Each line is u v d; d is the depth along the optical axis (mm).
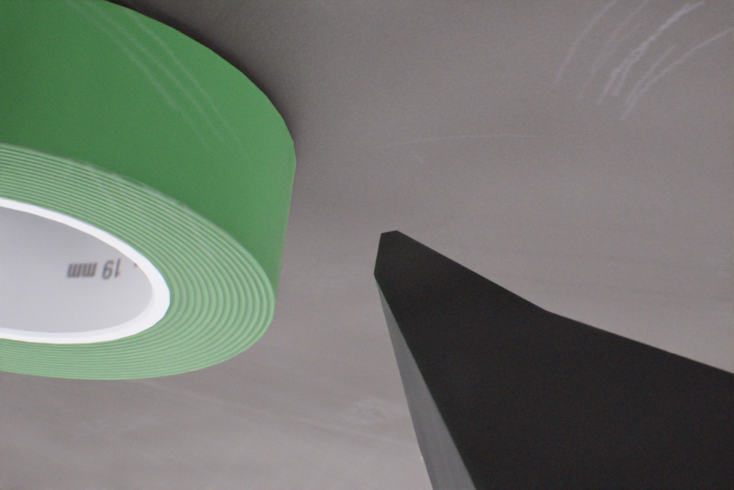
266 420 263
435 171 180
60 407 267
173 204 150
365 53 159
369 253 201
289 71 164
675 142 169
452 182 182
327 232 197
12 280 188
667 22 149
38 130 144
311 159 180
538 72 159
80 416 270
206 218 153
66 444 285
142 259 162
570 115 166
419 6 151
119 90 149
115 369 192
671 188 178
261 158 163
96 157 145
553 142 171
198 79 156
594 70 158
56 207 154
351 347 230
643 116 165
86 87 148
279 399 253
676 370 86
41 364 193
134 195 149
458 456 82
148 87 151
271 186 165
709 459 73
